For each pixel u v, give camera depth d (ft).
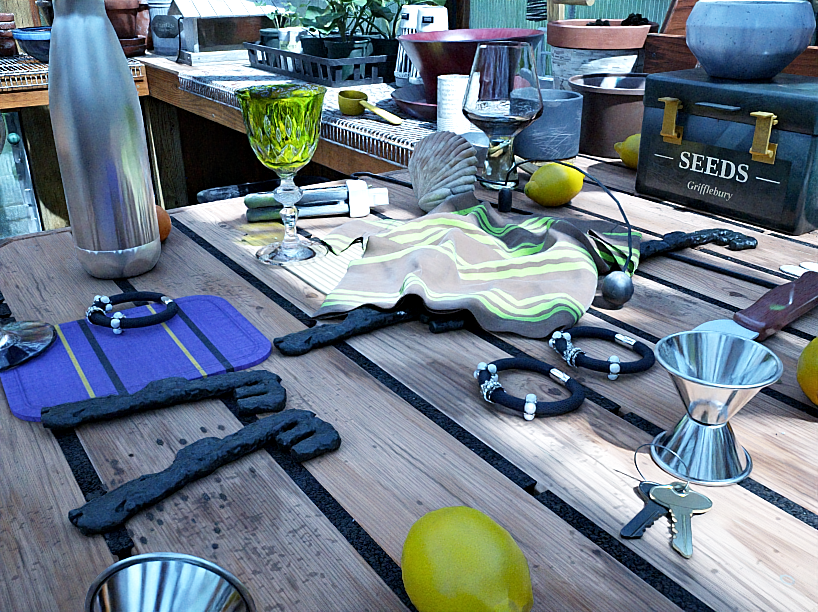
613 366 1.648
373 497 1.312
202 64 6.948
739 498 1.304
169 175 8.007
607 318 1.964
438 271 2.081
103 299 1.962
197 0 6.899
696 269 2.266
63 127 2.030
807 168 2.436
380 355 1.787
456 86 4.036
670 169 2.856
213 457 1.369
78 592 1.118
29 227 8.937
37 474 1.378
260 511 1.280
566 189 2.768
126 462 1.409
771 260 2.328
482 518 1.031
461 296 1.930
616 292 1.965
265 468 1.389
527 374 1.700
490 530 1.005
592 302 2.055
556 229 2.205
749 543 1.203
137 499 1.274
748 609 1.081
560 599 1.099
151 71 7.274
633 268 2.235
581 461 1.403
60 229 2.649
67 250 2.454
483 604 0.940
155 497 1.283
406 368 1.729
